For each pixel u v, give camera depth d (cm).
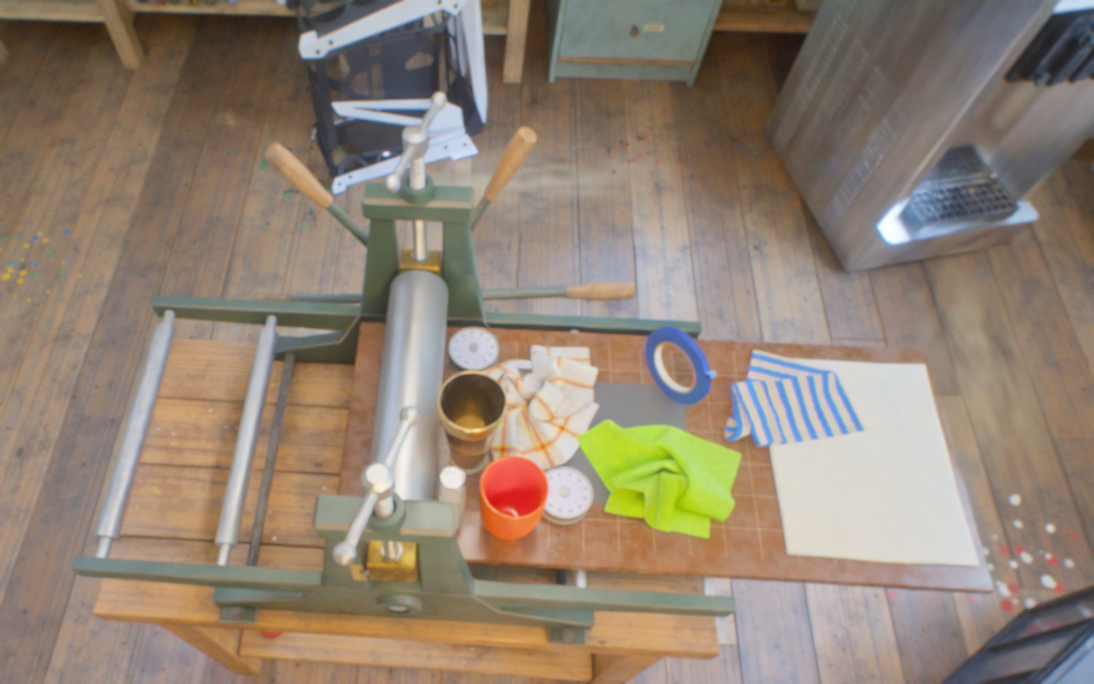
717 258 229.8
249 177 248.2
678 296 223.3
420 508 73.5
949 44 173.8
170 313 117.7
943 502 98.3
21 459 200.5
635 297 223.2
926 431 103.2
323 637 154.3
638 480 97.9
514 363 106.5
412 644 153.4
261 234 236.5
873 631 176.6
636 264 229.1
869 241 211.8
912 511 97.8
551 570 111.6
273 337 115.0
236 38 282.0
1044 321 217.4
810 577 94.2
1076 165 246.3
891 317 218.7
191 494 118.0
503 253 231.7
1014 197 211.1
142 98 267.0
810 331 216.7
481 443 91.0
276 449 118.6
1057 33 161.4
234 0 258.1
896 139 195.0
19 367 214.2
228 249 233.8
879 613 178.6
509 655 152.1
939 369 210.2
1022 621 172.8
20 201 244.3
